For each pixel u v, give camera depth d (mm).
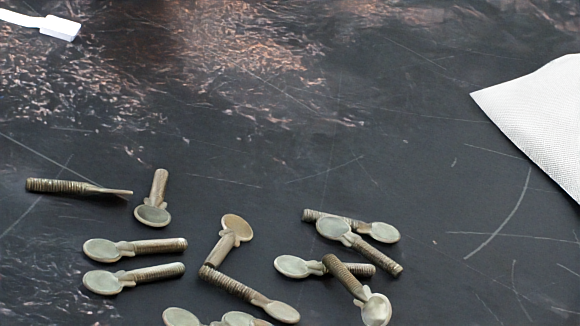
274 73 514
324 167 467
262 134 475
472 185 484
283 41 538
